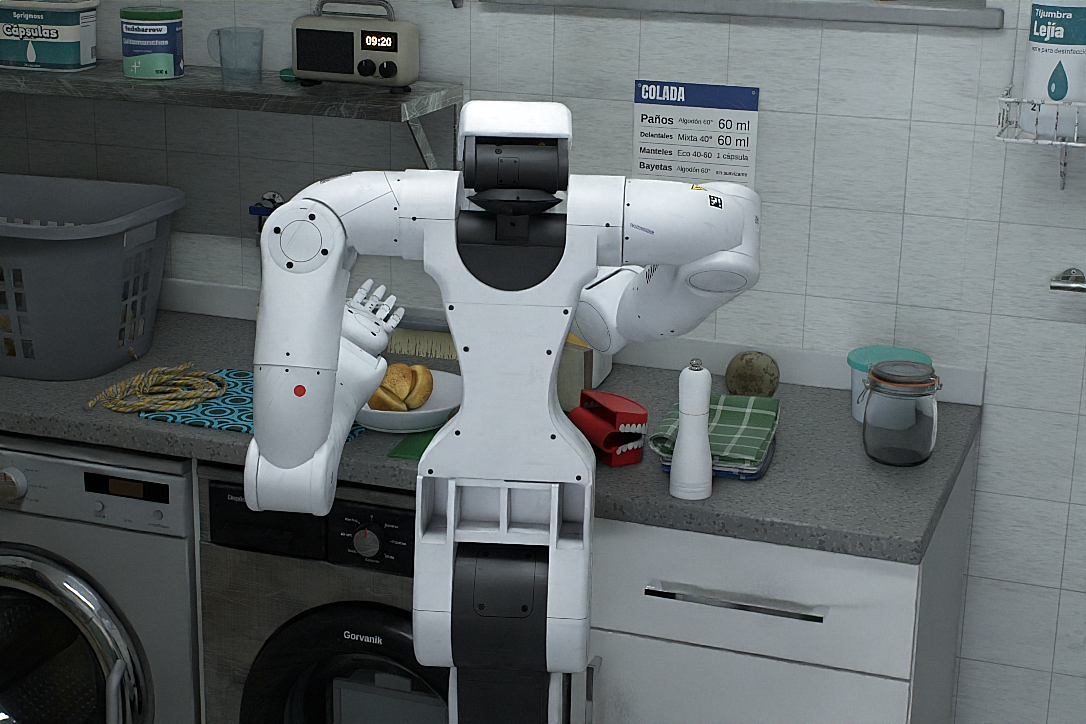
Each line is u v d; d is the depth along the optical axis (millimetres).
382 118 2926
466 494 2131
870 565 2447
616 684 2626
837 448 2751
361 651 2724
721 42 2974
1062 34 2656
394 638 2685
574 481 2070
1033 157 2854
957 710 3135
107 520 2858
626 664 2612
